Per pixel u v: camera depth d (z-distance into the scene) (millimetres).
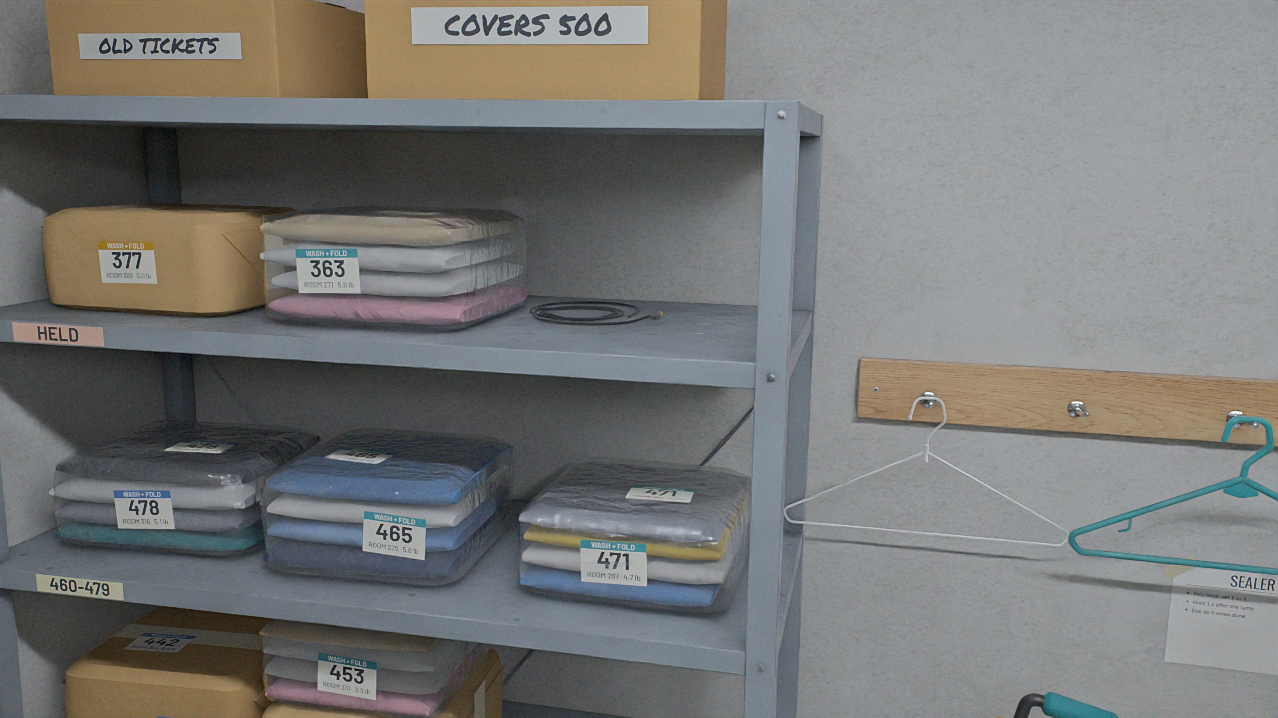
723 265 1608
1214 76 1416
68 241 1438
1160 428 1491
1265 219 1432
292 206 1755
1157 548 1539
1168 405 1483
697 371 1182
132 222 1411
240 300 1444
